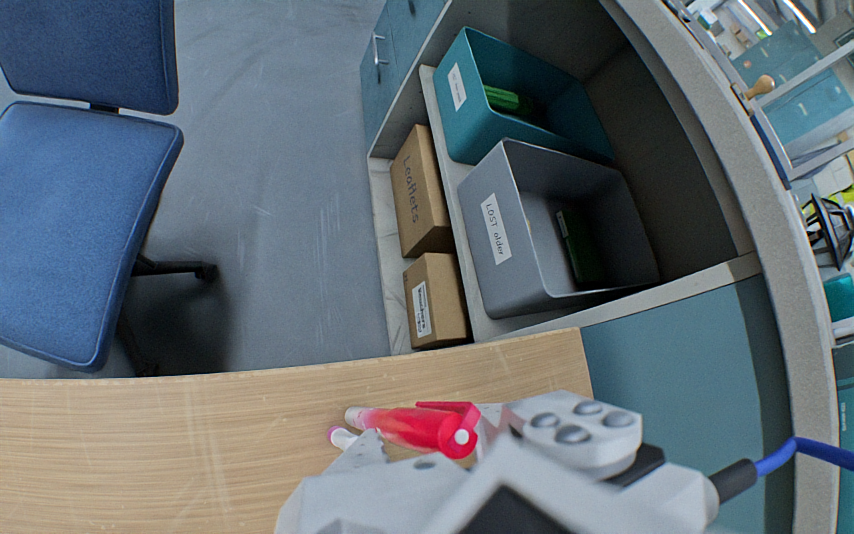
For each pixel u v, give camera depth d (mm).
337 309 957
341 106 1183
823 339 133
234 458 162
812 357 139
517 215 481
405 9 761
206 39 990
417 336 870
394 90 831
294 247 950
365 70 1088
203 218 843
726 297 214
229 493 154
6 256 258
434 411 100
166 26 299
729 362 210
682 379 248
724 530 187
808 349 142
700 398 231
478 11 585
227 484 155
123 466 129
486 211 545
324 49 1238
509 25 627
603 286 748
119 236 370
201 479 149
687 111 228
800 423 140
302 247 961
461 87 591
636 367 291
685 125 232
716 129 193
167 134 443
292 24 1205
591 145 749
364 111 1087
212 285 809
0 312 236
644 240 649
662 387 265
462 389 244
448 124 638
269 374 188
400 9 793
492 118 532
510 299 507
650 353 278
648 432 274
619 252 709
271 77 1079
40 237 294
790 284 155
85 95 341
